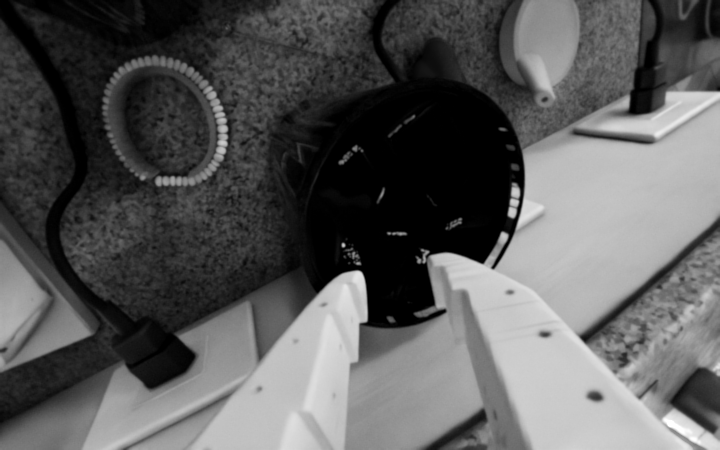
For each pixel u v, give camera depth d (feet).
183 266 0.671
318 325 0.168
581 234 0.523
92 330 0.606
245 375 0.495
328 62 0.616
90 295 0.438
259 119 0.613
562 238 0.533
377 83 0.670
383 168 0.291
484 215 0.364
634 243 0.460
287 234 0.736
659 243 0.440
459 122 0.301
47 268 0.545
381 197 0.294
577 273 0.457
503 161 0.340
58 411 0.605
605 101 0.962
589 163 0.706
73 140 0.486
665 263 0.407
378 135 0.276
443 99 0.283
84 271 0.593
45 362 0.630
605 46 0.869
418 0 0.626
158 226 0.618
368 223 0.308
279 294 0.706
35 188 0.506
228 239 0.687
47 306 0.523
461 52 0.710
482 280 0.168
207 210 0.645
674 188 0.525
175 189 0.604
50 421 0.584
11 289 0.395
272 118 0.621
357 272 0.225
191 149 0.587
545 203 0.638
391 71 0.531
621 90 0.973
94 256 0.590
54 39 0.437
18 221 0.513
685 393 0.441
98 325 0.630
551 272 0.480
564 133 0.896
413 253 0.344
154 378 0.522
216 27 0.519
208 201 0.639
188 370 0.546
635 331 0.305
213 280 0.711
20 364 0.609
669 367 0.339
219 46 0.534
